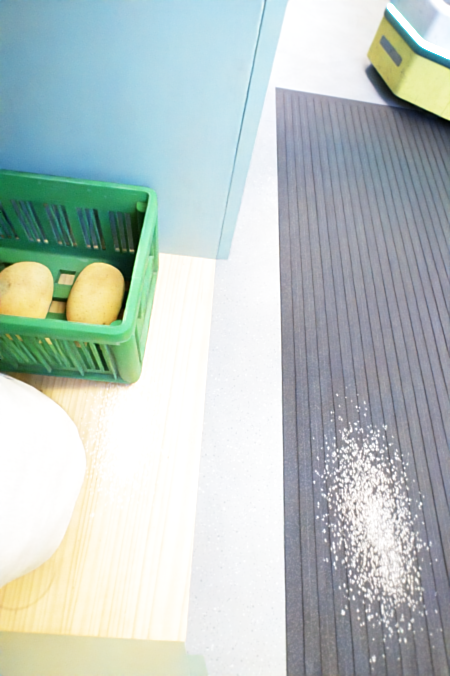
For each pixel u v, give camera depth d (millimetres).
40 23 330
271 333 707
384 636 502
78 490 394
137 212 471
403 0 999
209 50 343
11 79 376
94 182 453
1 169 446
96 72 366
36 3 316
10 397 237
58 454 309
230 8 313
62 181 448
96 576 402
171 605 398
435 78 1002
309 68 1173
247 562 529
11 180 450
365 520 571
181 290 585
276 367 676
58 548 410
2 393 222
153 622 389
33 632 373
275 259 791
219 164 454
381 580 533
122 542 420
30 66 363
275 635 493
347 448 619
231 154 441
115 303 500
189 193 498
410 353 718
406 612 520
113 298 497
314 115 1049
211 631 487
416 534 568
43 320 361
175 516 439
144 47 343
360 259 814
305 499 573
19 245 562
